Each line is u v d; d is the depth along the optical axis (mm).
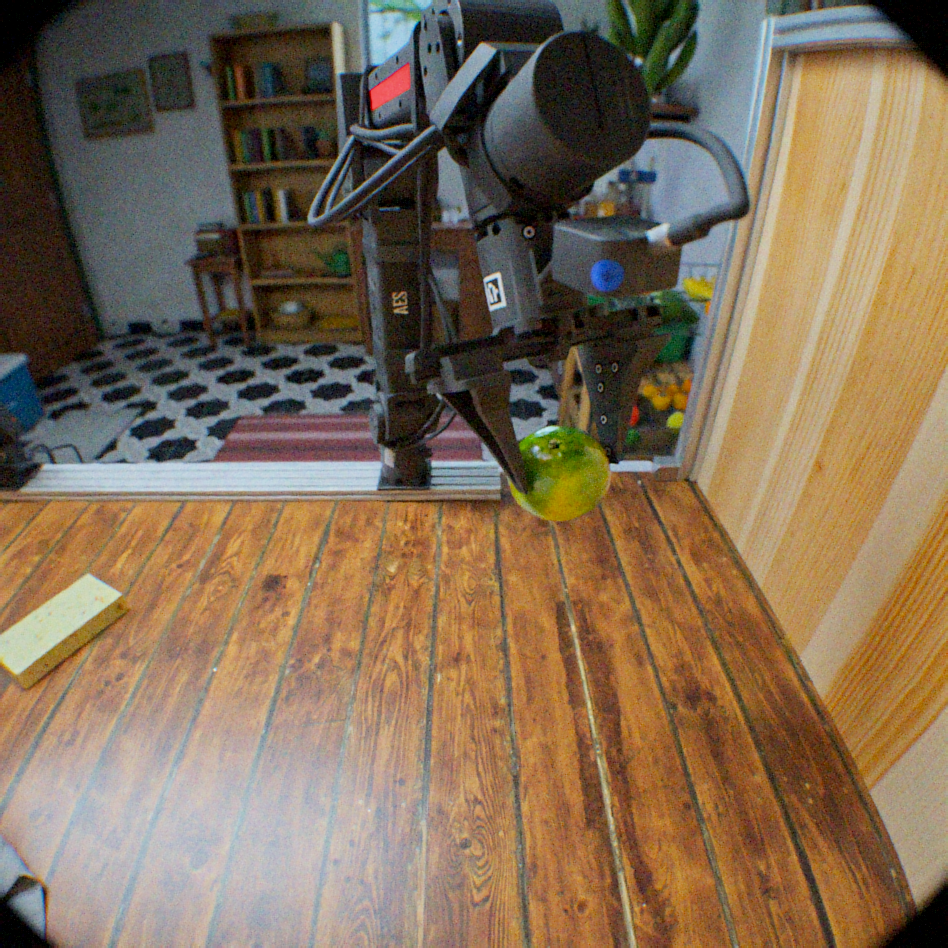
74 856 355
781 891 342
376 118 428
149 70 2814
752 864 360
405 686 495
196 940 318
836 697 452
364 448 2433
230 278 3570
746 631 543
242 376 3122
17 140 2691
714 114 1664
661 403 1640
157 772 419
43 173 2968
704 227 195
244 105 2843
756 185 550
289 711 472
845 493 450
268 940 323
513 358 311
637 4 1291
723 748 439
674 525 687
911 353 369
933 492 351
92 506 720
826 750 431
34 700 466
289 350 3458
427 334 559
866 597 421
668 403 1641
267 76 2699
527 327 285
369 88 427
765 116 505
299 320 3501
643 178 1951
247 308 3620
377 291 555
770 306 565
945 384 338
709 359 661
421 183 374
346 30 2755
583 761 434
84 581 568
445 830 389
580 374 2637
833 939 308
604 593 590
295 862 367
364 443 2470
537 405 2799
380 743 448
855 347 432
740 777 417
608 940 325
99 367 3297
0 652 482
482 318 3249
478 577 611
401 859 372
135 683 490
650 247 220
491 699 484
